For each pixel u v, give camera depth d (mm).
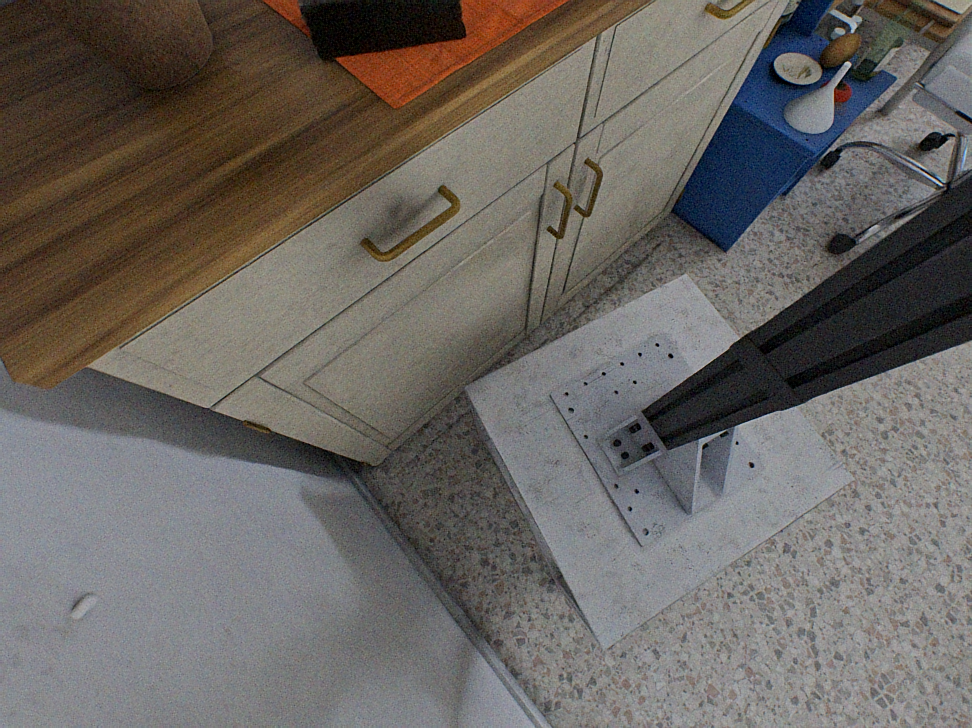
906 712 872
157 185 296
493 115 403
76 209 288
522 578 964
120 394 438
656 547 560
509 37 355
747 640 919
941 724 865
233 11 369
